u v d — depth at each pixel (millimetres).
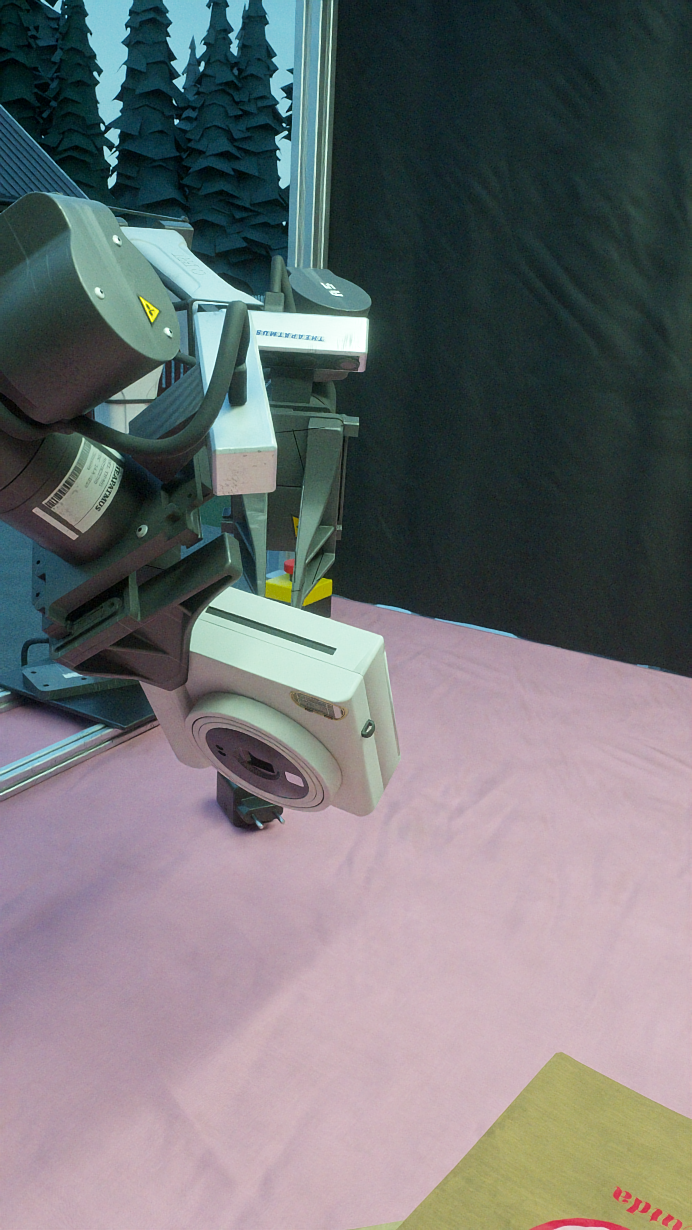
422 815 874
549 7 1132
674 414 1166
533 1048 607
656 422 1177
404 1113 554
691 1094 575
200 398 406
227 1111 550
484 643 1312
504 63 1173
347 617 1389
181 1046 596
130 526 436
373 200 1299
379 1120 548
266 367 730
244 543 661
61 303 339
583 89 1131
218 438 385
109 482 424
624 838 851
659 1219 488
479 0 1167
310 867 788
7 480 397
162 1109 549
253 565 650
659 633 1244
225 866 784
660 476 1190
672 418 1168
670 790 939
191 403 408
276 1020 621
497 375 1275
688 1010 645
